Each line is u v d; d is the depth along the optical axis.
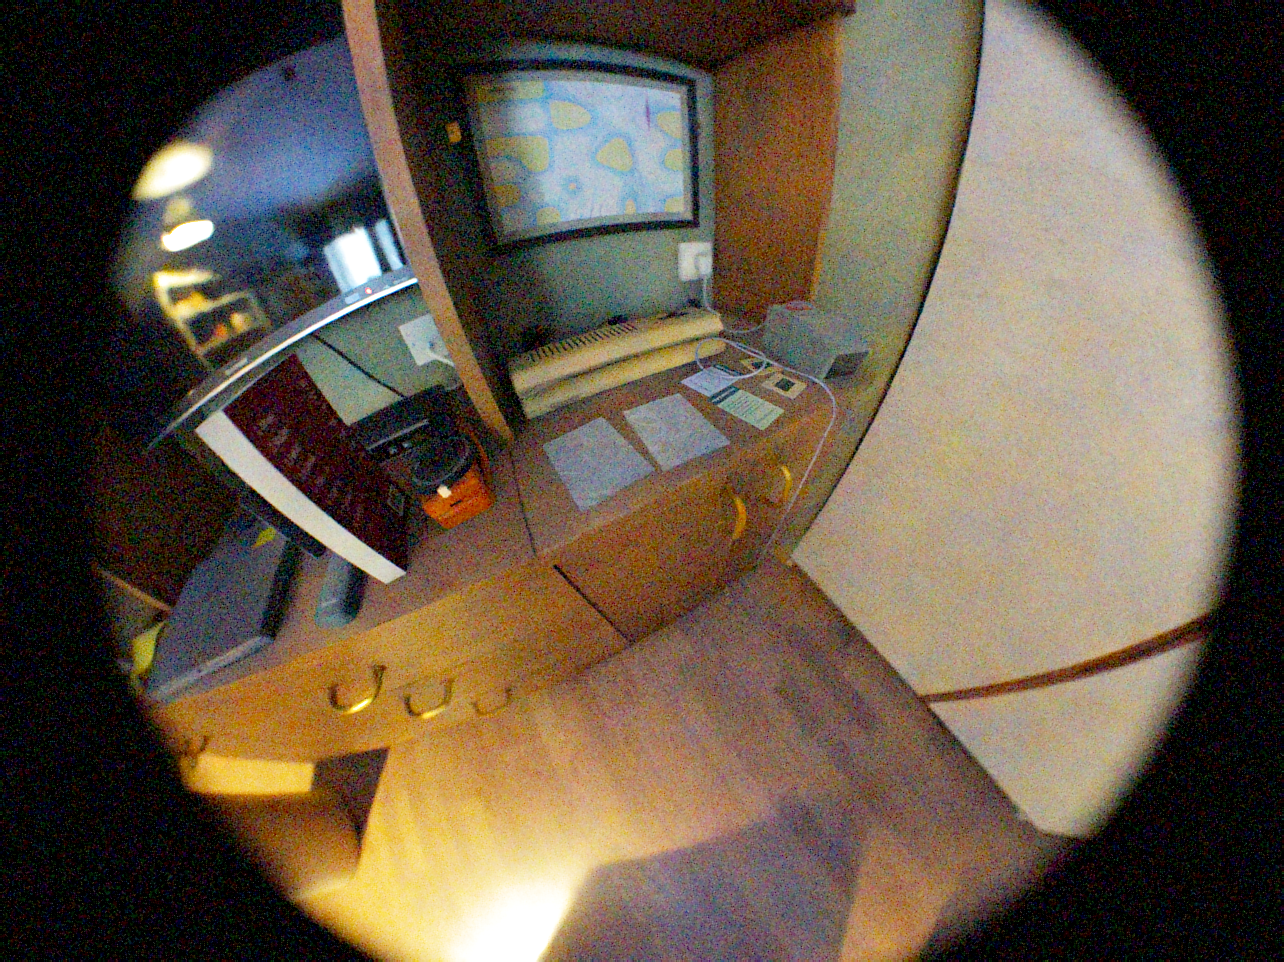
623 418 0.330
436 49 0.127
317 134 0.090
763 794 0.406
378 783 0.328
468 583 0.186
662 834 0.353
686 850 0.319
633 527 0.295
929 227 0.232
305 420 0.125
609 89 0.267
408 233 0.139
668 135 0.358
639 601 0.461
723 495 0.367
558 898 0.212
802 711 0.549
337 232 0.164
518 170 0.301
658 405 0.346
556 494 0.251
